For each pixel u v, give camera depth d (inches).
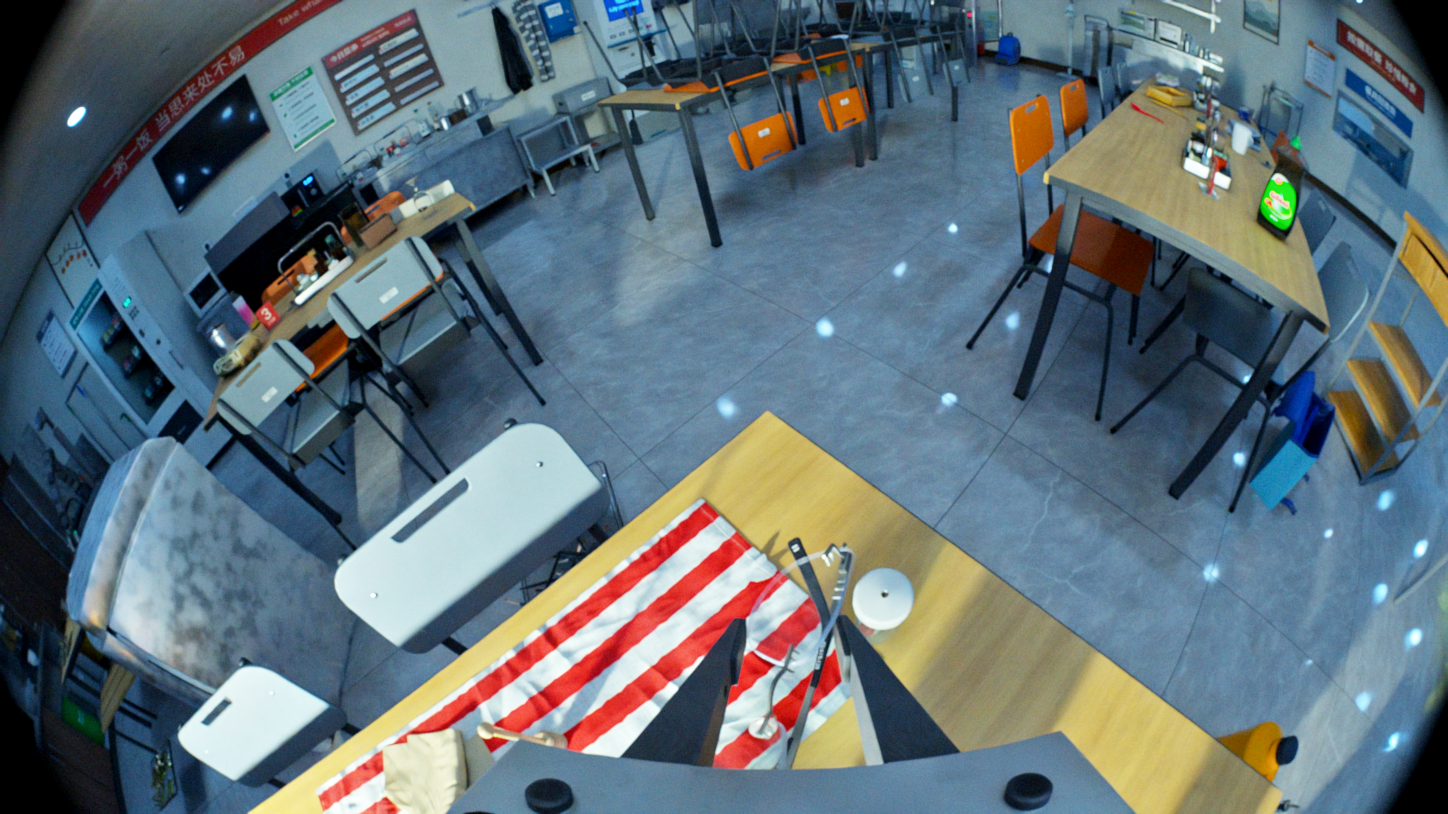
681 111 68.89
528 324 85.07
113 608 13.11
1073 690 10.90
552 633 15.98
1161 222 25.95
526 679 14.83
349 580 16.80
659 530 18.28
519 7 105.85
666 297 80.94
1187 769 7.23
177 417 71.39
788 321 70.58
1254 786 5.02
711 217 84.28
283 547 39.17
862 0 92.46
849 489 17.86
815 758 11.78
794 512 17.70
